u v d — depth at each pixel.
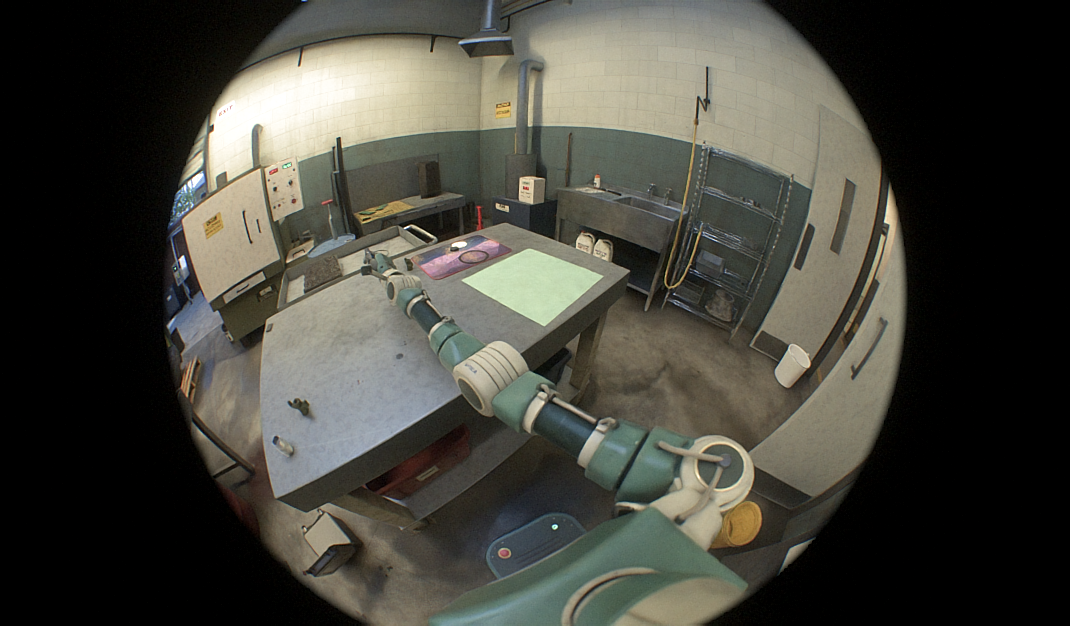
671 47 1.286
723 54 0.982
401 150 2.837
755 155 1.335
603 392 1.488
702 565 0.066
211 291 0.798
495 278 0.850
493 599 0.070
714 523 0.105
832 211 0.797
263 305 1.468
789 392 1.241
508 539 0.602
